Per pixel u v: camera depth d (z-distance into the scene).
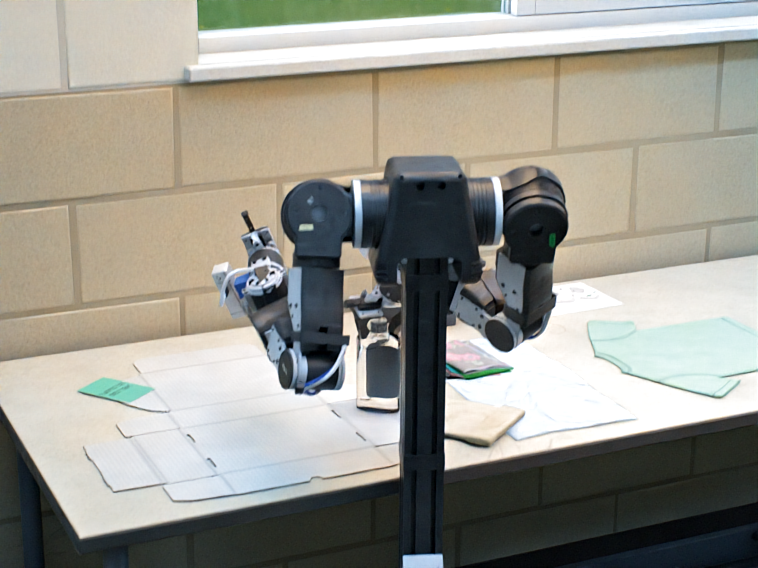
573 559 3.639
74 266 2.951
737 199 3.548
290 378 2.220
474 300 2.423
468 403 2.697
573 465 3.567
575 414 2.681
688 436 2.660
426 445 2.357
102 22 2.842
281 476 2.438
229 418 2.655
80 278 2.962
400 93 3.129
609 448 2.597
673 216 3.488
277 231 3.103
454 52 3.111
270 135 3.039
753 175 3.548
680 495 3.724
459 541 3.497
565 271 3.411
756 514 3.837
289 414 2.673
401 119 3.145
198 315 3.083
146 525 2.288
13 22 2.778
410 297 2.284
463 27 3.261
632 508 3.674
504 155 3.268
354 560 3.395
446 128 3.193
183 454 2.515
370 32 3.178
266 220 3.086
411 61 3.078
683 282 3.382
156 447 2.540
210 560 3.247
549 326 3.110
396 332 2.665
